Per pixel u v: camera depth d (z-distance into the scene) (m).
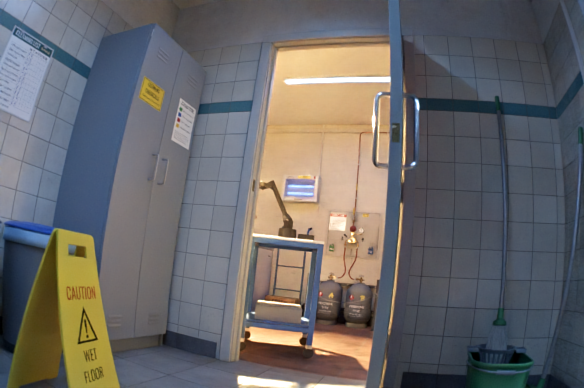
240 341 2.137
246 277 2.162
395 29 1.225
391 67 1.200
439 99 1.963
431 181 1.893
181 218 2.315
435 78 1.993
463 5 2.021
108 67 1.921
